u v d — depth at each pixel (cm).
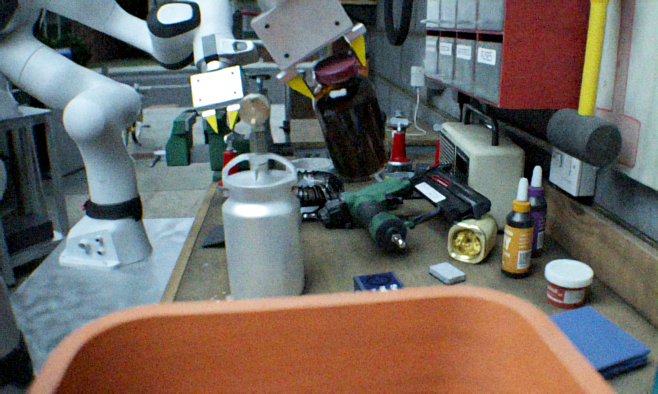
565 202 83.4
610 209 75.1
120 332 31.4
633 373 53.1
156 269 106.7
